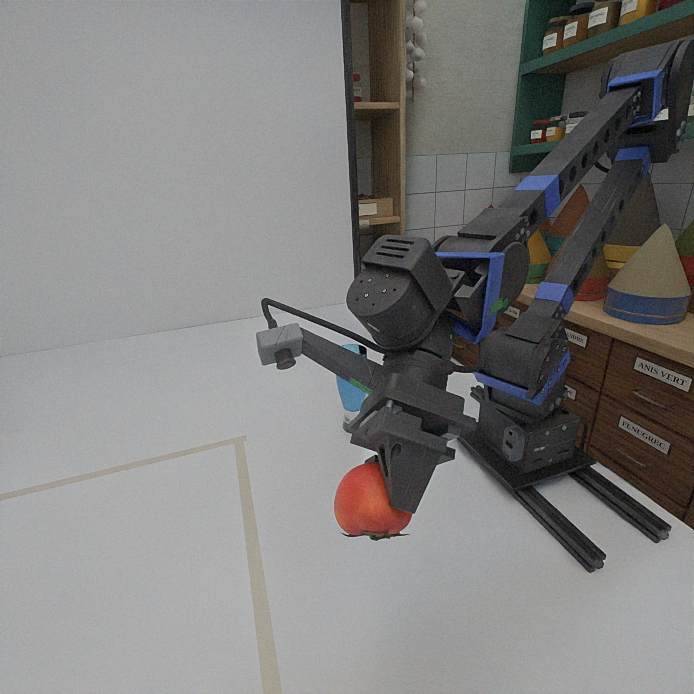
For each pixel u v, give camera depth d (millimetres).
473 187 1738
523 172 1792
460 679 328
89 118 934
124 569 440
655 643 345
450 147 1640
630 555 423
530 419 494
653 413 985
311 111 1085
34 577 437
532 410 492
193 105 992
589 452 1197
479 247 336
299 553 447
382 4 1255
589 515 474
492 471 541
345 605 390
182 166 1032
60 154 940
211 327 1174
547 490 514
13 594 420
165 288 1126
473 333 347
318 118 1097
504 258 320
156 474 584
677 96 464
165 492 548
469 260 337
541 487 519
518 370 454
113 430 697
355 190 1186
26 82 876
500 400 527
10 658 362
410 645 354
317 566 431
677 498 965
